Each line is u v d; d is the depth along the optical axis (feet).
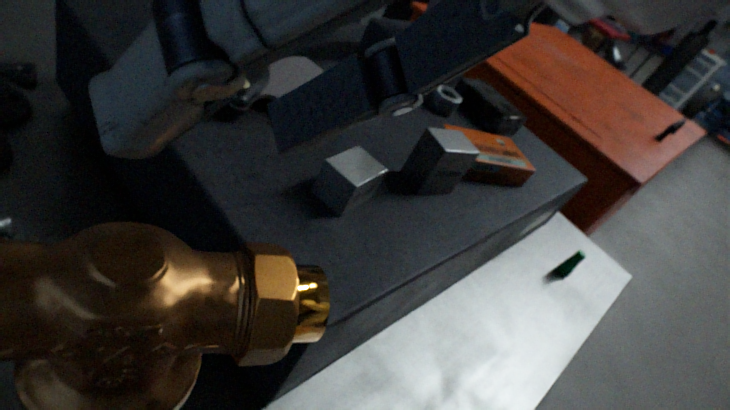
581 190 2.354
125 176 0.983
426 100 1.439
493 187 1.225
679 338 7.224
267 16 0.206
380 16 2.747
